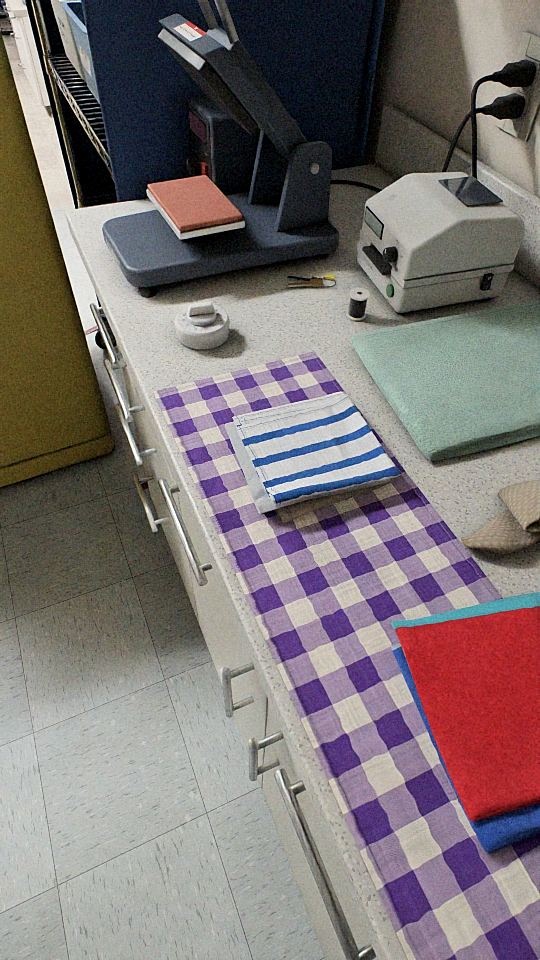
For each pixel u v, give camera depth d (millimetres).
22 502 1682
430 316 800
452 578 525
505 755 417
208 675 1367
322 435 621
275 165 888
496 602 504
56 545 1589
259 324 774
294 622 491
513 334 744
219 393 679
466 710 437
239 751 1260
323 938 899
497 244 750
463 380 678
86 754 1246
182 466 604
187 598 1497
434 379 678
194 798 1198
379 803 404
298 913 1081
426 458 624
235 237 846
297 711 444
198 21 871
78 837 1147
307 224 873
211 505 570
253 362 721
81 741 1263
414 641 470
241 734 1167
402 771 418
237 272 858
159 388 683
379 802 405
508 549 532
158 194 828
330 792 409
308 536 550
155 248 817
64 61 1440
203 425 643
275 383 694
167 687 1345
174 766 1236
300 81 987
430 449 616
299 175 810
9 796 1190
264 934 1059
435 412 640
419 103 1004
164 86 913
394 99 1061
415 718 443
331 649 477
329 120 1058
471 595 514
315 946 1051
